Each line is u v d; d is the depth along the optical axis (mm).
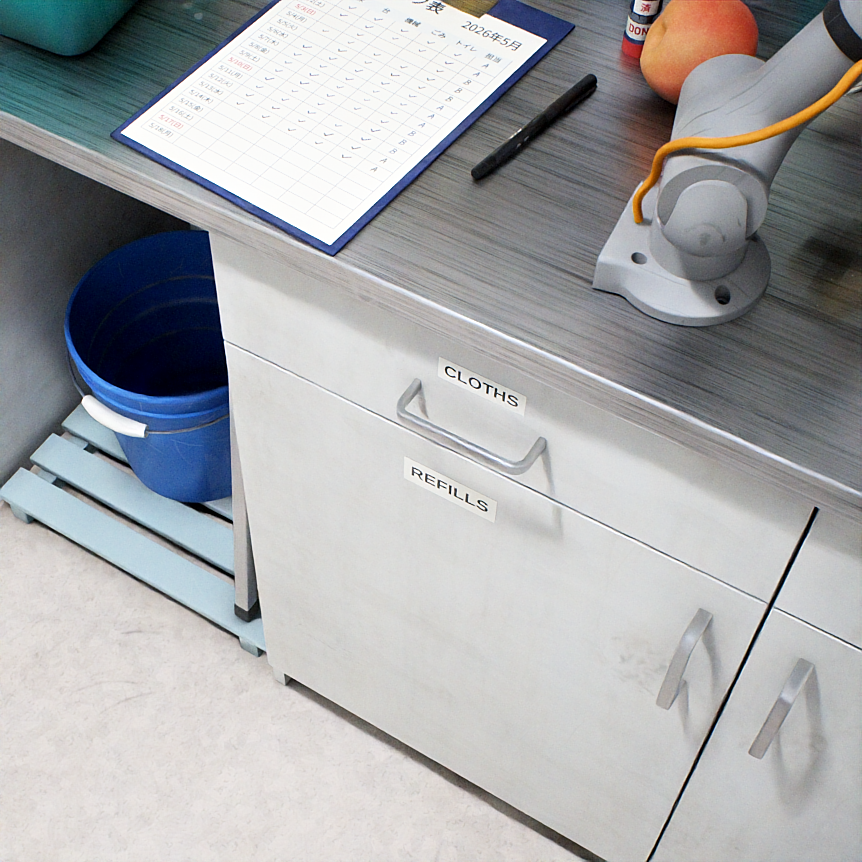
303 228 1000
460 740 1524
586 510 1063
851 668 1014
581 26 1100
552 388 978
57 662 1814
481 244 983
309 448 1244
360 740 1722
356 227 997
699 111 842
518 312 947
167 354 1931
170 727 1752
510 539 1158
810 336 916
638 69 1068
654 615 1115
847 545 918
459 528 1193
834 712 1067
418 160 1028
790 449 869
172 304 1869
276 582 1502
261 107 1072
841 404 885
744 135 790
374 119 1055
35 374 1883
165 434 1716
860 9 747
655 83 1015
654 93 1052
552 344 929
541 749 1420
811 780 1159
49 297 1826
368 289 986
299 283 1065
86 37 1113
